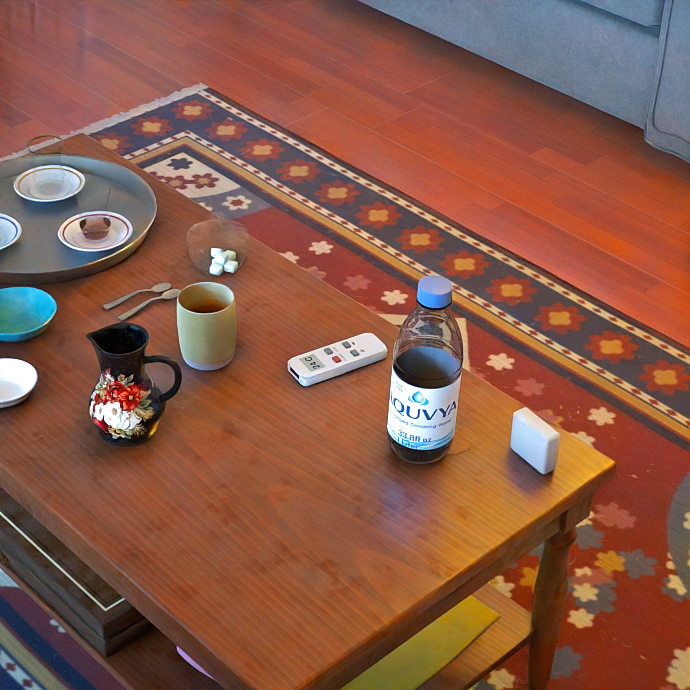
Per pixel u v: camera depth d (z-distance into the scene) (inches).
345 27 160.89
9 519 86.48
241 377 82.02
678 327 117.49
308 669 65.40
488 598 85.74
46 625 90.75
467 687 80.83
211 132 140.92
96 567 74.75
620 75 139.26
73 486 74.64
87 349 83.81
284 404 80.20
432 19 154.75
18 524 86.16
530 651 85.33
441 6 153.00
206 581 69.56
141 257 91.43
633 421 107.58
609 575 95.09
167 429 78.34
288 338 85.01
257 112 144.91
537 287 120.78
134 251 91.96
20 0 164.88
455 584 70.43
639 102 138.89
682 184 135.39
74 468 75.73
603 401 109.37
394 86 149.92
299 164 136.14
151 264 90.83
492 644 82.94
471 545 71.81
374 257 124.22
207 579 69.66
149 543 71.50
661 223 129.92
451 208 131.25
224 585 69.37
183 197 97.22
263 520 72.93
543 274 122.31
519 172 136.56
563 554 80.25
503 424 79.20
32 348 83.78
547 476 75.93
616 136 142.43
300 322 86.28
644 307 119.61
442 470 76.15
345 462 76.50
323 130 142.25
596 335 115.77
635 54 136.95
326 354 82.68
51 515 73.61
